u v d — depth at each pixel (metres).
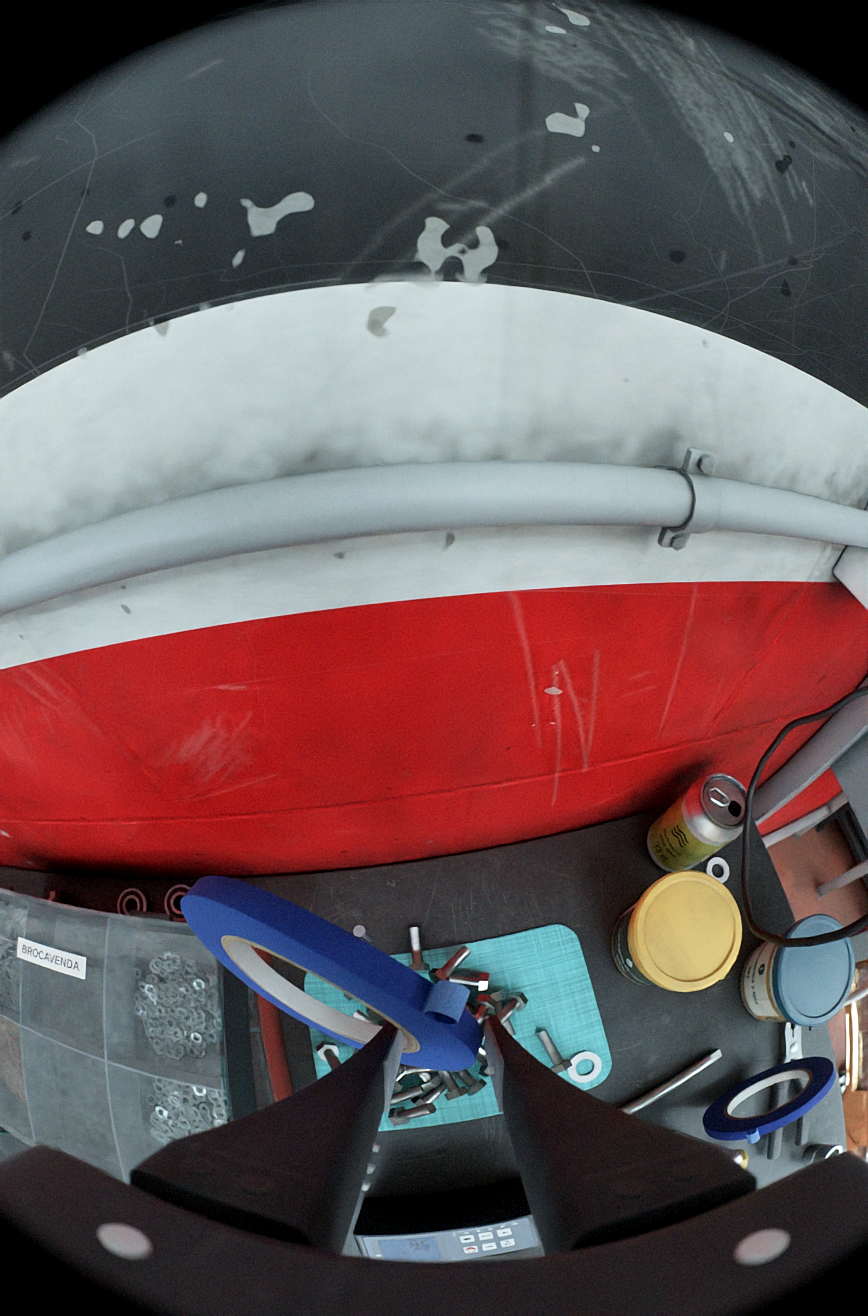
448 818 0.333
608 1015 0.295
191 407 0.091
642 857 0.397
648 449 0.128
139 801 0.240
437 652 0.188
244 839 0.306
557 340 0.097
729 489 0.121
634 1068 0.257
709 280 0.079
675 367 0.104
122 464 0.096
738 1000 0.286
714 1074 0.239
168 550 0.098
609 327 0.094
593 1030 0.285
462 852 0.409
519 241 0.073
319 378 0.096
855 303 0.071
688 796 0.335
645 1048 0.269
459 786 0.291
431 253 0.074
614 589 0.178
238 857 0.335
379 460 0.119
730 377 0.106
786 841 1.218
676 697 0.260
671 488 0.117
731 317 0.088
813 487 0.145
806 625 0.231
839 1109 0.158
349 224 0.064
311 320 0.083
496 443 0.121
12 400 0.063
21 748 0.176
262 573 0.140
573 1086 0.064
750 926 0.223
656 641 0.211
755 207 0.052
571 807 0.371
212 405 0.093
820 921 0.265
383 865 0.392
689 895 0.296
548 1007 0.302
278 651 0.169
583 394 0.111
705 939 0.270
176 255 0.056
